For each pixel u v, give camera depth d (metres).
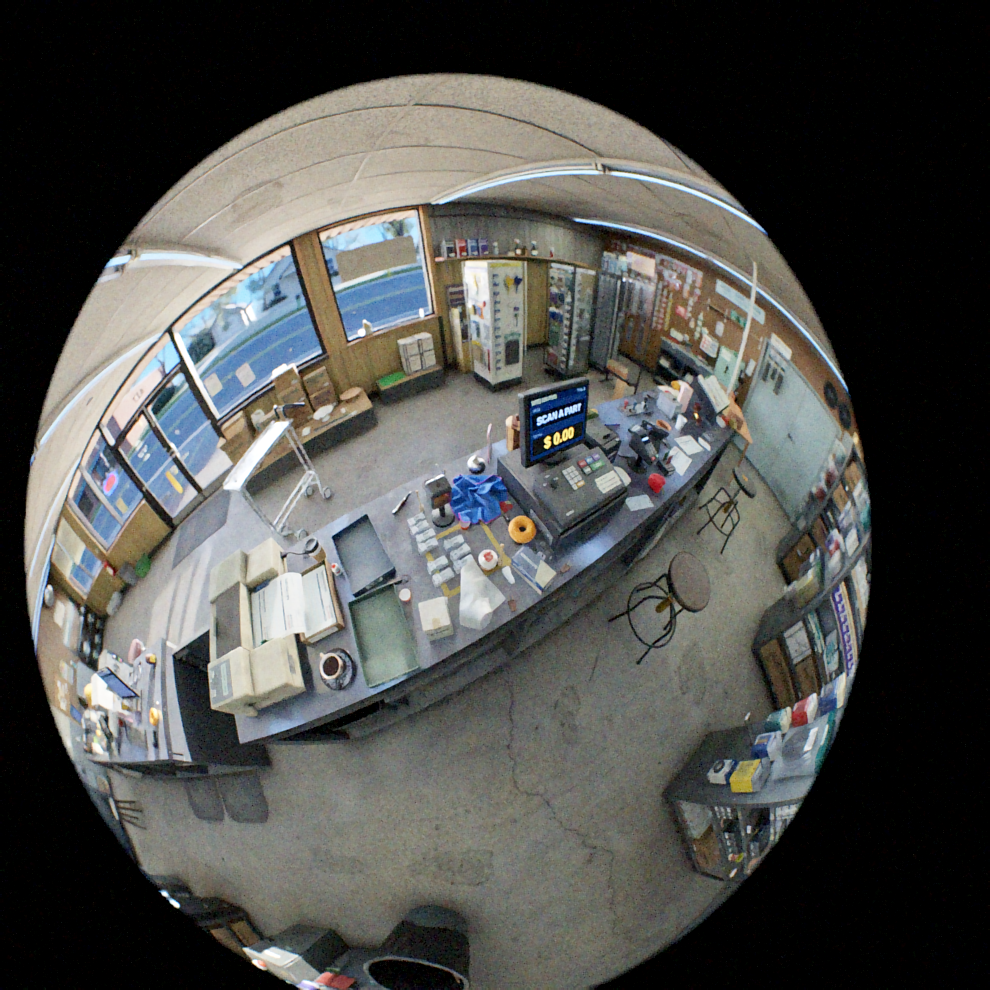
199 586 2.356
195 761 0.734
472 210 2.008
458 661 1.259
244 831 0.980
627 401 1.306
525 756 1.351
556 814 1.098
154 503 2.554
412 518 1.076
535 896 0.747
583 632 1.704
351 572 0.999
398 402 3.553
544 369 3.724
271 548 0.931
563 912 0.590
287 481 3.008
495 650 1.651
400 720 1.564
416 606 0.904
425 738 1.489
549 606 1.339
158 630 2.078
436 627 0.751
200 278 0.869
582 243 2.658
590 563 0.898
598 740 1.306
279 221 0.866
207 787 1.132
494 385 3.371
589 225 2.320
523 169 0.665
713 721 1.066
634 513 0.979
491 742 1.431
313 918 0.564
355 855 1.026
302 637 0.841
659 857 0.615
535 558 0.879
